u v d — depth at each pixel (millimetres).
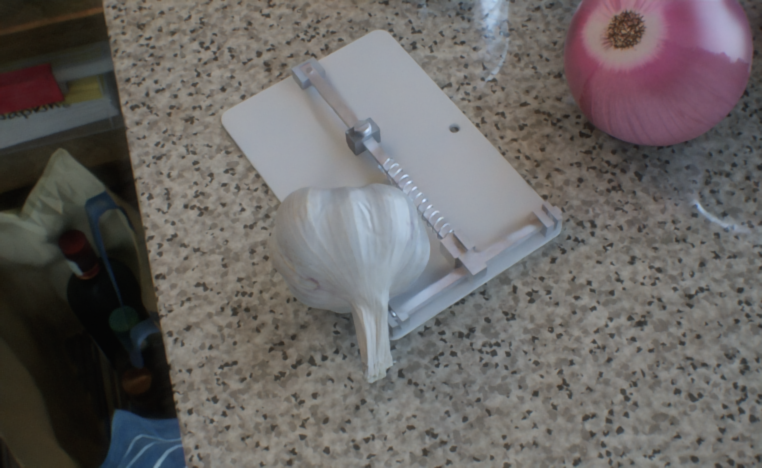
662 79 372
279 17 467
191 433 364
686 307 385
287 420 365
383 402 368
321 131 430
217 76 450
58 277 1297
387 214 349
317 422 365
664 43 369
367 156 423
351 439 361
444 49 455
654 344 377
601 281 392
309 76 437
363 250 344
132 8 472
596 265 395
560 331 381
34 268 1215
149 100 444
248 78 449
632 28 373
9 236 1127
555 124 431
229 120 434
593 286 391
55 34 980
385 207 350
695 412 363
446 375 373
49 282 1285
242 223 409
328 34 461
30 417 1044
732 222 404
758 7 463
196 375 375
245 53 456
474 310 387
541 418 363
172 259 402
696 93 373
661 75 371
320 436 362
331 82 444
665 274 393
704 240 400
